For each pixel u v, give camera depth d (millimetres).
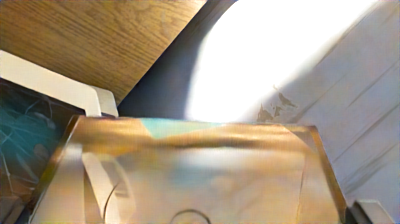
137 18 523
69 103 414
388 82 390
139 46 544
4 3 481
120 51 543
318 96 432
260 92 481
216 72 535
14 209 138
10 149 343
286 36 480
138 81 634
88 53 535
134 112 620
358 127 396
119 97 581
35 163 349
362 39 418
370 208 138
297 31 472
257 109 477
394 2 408
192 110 544
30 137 362
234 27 537
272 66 481
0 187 318
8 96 375
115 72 558
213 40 555
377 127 385
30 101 387
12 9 486
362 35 420
